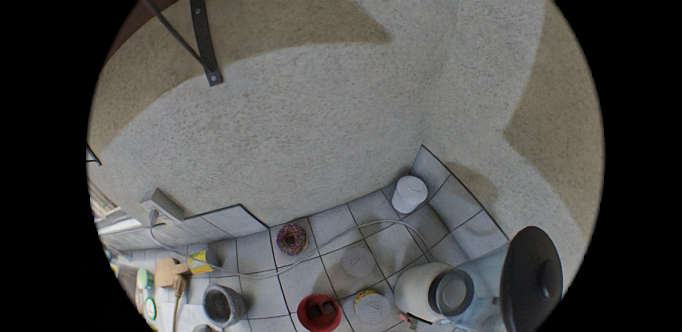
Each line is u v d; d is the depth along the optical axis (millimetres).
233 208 288
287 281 303
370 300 213
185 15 53
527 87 116
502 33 113
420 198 405
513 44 105
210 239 330
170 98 104
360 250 304
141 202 107
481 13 126
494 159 233
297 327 201
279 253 365
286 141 254
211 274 257
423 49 227
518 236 70
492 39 141
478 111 246
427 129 424
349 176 411
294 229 386
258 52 141
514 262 53
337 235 422
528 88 115
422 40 211
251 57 141
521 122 151
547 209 98
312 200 418
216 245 340
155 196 138
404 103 310
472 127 275
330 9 136
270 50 147
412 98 309
